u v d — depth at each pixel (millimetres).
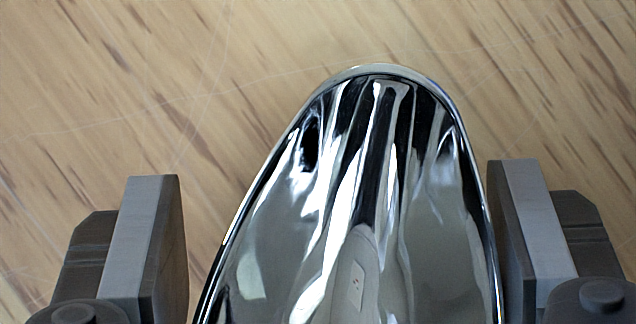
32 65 216
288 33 216
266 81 216
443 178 185
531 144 215
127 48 216
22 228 217
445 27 215
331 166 192
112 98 216
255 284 196
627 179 215
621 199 215
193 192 216
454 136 177
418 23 216
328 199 197
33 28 216
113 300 165
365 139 188
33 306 217
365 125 186
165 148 216
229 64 216
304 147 183
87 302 162
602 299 155
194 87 216
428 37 216
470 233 183
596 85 215
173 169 216
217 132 216
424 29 216
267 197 183
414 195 194
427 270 199
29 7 216
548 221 177
